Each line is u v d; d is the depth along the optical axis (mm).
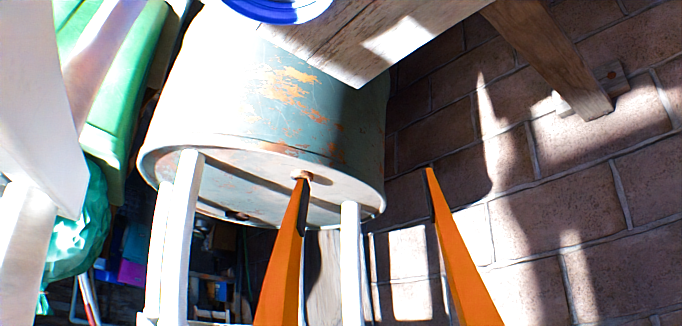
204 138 341
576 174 873
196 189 346
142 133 1544
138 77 439
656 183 757
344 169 497
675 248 676
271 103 429
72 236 227
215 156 388
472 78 1214
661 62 857
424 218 1074
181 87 372
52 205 77
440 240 142
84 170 110
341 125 528
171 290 250
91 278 600
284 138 424
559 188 882
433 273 980
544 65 651
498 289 853
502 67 1157
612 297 702
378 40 457
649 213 739
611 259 740
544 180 908
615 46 956
